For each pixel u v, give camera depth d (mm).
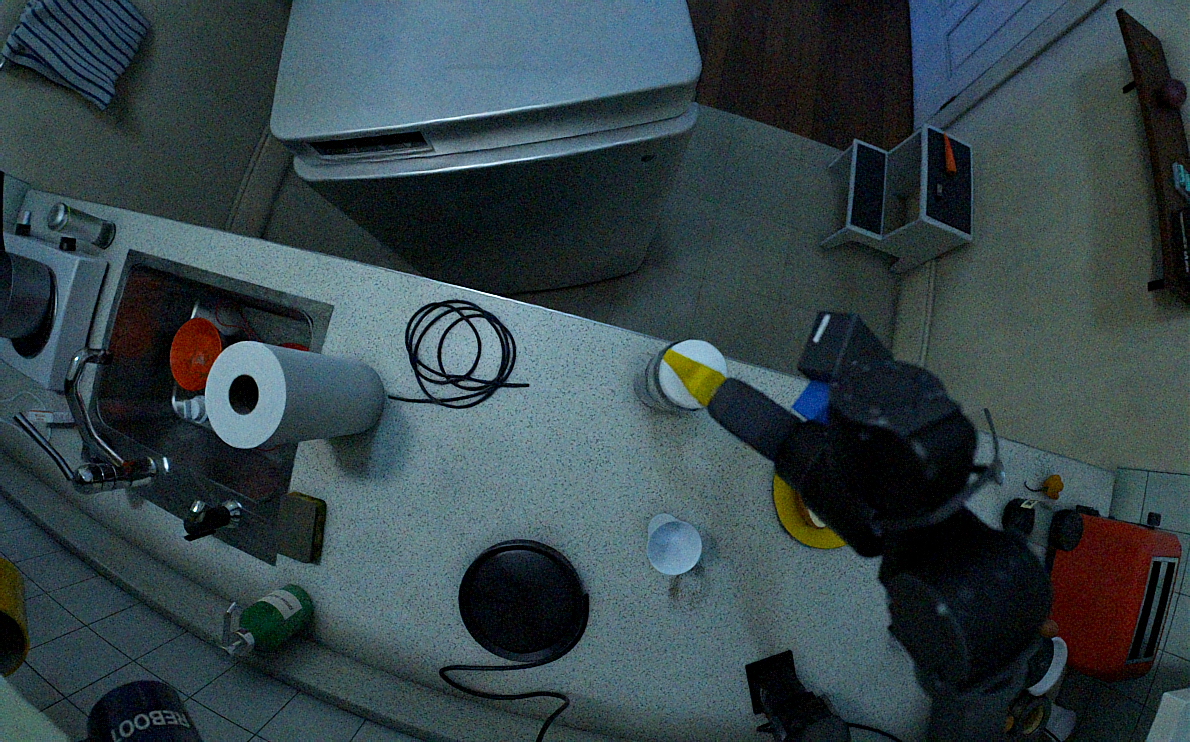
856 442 189
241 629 463
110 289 639
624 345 627
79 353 446
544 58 604
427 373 623
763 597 593
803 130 1623
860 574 594
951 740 151
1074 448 728
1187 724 146
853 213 1371
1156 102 501
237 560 596
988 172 1148
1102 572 467
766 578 595
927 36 1535
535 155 685
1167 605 395
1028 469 606
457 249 1059
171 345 775
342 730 455
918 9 1609
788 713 468
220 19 1054
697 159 1607
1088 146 763
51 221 524
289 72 607
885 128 1629
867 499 205
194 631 498
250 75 1270
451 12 614
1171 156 490
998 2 1083
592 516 605
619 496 608
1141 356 600
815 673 580
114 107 837
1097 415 686
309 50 611
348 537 601
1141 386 591
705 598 593
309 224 1589
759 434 273
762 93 1638
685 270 1567
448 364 625
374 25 613
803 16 1682
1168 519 477
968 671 129
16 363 551
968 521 175
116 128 866
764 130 1621
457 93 599
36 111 633
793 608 590
